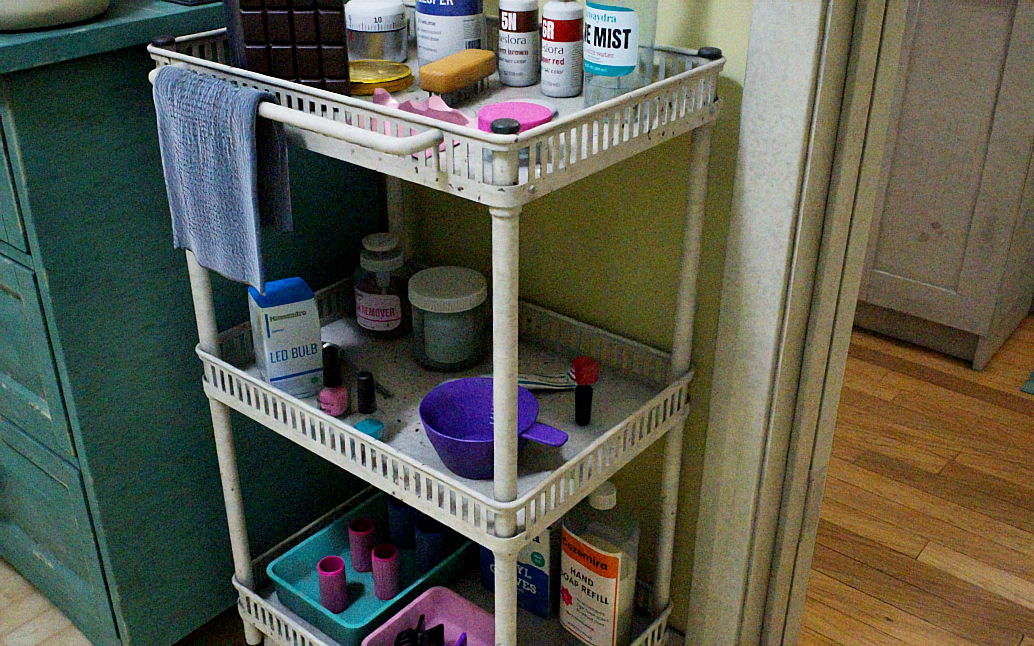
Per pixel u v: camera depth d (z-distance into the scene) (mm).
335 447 1002
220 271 890
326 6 873
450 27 987
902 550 1549
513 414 813
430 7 983
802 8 859
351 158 807
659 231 1049
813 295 1019
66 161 954
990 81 1804
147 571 1178
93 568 1165
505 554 872
